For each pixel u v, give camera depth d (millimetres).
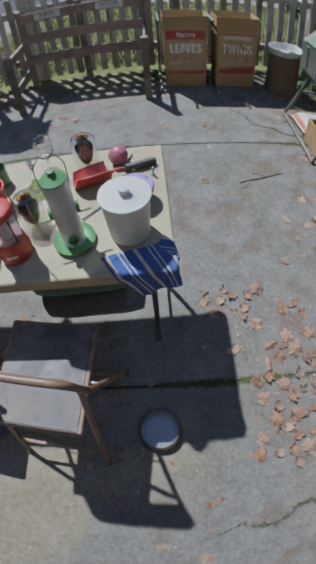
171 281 977
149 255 973
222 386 1476
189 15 2463
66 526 1183
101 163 1177
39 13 2401
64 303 1758
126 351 1598
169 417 1409
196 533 1143
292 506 1155
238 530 1130
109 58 3426
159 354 1579
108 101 2839
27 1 2361
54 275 972
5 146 2600
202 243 1899
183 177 2199
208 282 1764
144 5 2442
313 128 2194
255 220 1966
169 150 2367
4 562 1071
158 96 2828
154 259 965
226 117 2579
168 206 1084
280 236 1892
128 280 979
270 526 1120
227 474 1270
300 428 1337
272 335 1583
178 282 974
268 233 1908
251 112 2617
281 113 2607
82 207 1108
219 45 2502
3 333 1688
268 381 1467
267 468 1263
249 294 1707
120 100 2832
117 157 1159
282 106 2676
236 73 2754
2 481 1291
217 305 1691
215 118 2575
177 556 1091
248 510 1174
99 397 1486
